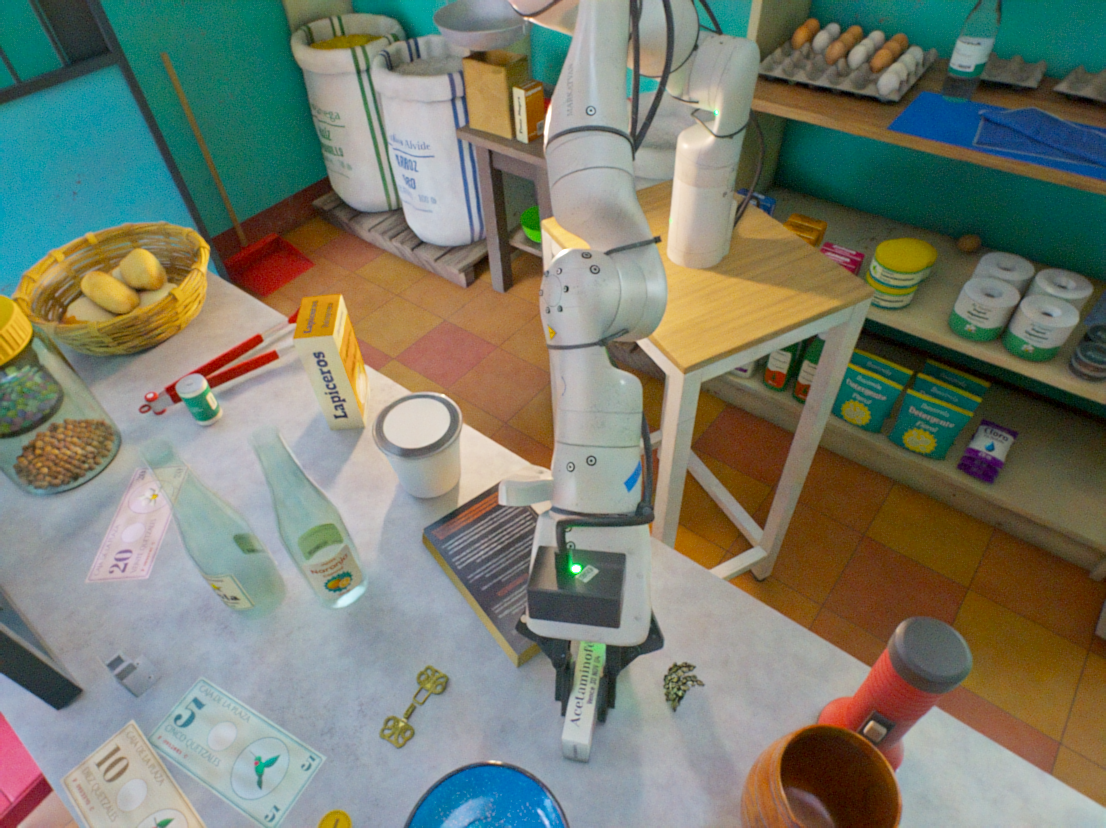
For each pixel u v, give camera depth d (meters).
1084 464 1.746
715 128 0.956
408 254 2.699
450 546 0.720
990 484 1.721
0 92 1.676
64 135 1.825
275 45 2.532
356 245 2.824
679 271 1.129
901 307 1.597
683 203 1.062
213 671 0.665
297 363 0.959
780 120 1.840
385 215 2.799
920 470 1.817
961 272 1.684
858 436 1.854
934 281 1.667
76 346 0.949
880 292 1.582
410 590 0.711
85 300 0.994
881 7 1.584
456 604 0.698
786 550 1.763
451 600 0.701
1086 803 0.551
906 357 2.039
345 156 2.623
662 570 0.711
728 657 0.646
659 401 2.139
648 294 0.544
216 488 0.817
